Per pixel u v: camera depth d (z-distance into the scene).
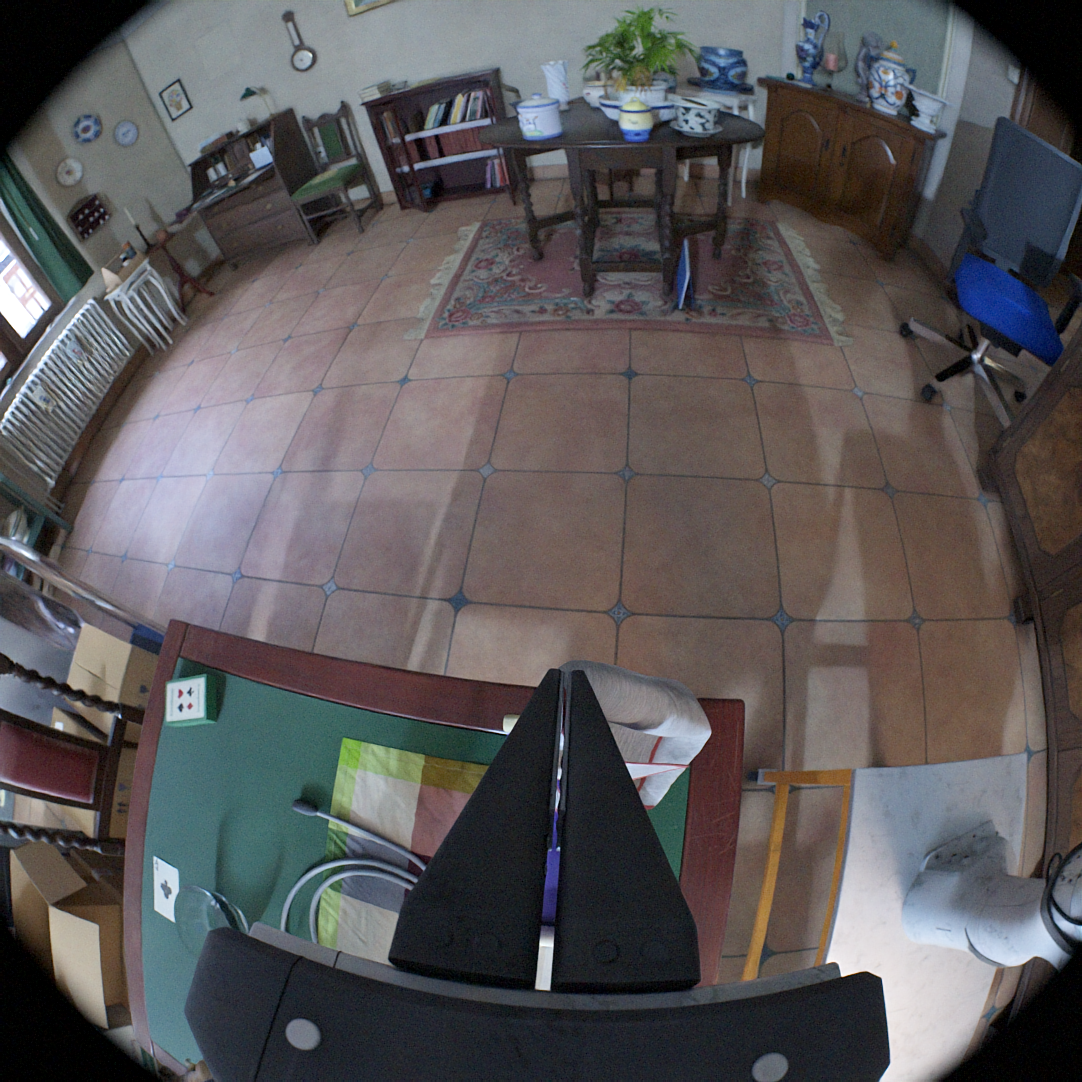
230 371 2.124
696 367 1.623
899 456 1.340
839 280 1.836
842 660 1.081
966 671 0.982
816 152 1.727
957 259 1.106
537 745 0.111
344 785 0.432
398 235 2.554
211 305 2.694
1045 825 0.675
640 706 0.226
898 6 0.780
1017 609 1.001
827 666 1.082
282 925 0.347
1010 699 0.902
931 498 1.249
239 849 0.398
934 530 1.198
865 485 1.309
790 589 1.197
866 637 1.096
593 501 1.410
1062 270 1.895
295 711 0.478
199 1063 0.190
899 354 1.565
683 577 1.260
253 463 1.723
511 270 2.068
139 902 0.350
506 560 1.356
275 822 0.415
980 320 1.068
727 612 1.196
